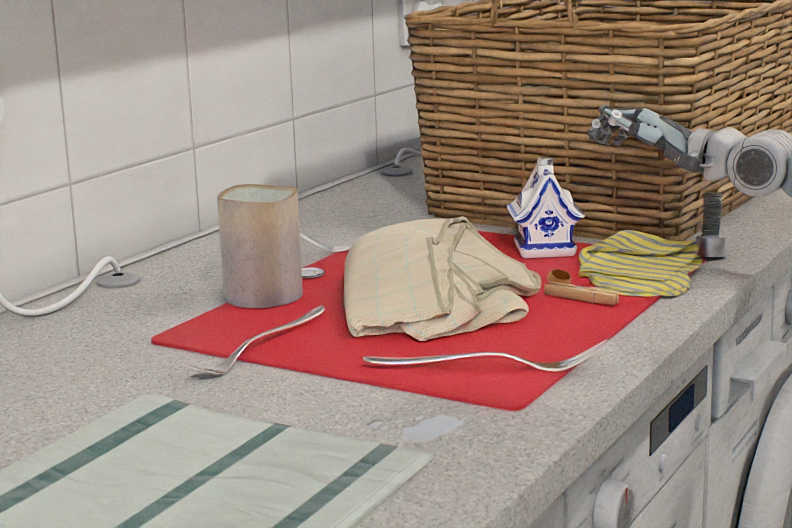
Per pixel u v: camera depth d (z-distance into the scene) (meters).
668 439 1.262
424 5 1.901
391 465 0.916
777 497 1.523
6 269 1.297
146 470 0.919
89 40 1.359
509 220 1.531
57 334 1.215
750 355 1.490
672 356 1.125
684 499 1.345
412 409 1.020
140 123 1.441
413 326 1.160
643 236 1.383
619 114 1.341
